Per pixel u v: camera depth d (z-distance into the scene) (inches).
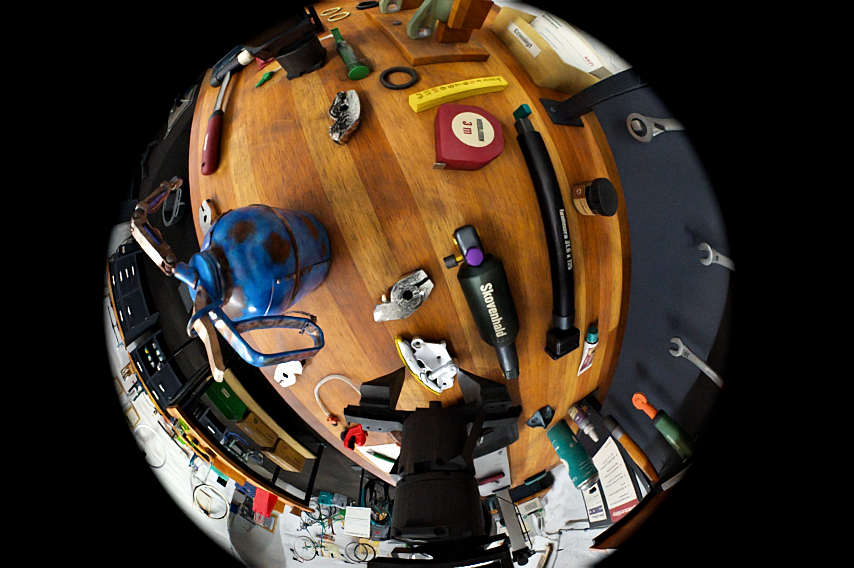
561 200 6.33
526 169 6.92
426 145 6.49
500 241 8.08
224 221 3.15
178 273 2.05
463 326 9.36
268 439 44.43
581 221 7.81
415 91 5.36
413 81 4.90
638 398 5.31
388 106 5.63
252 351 3.13
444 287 8.65
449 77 5.02
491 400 6.24
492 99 5.53
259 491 25.67
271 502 24.03
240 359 46.98
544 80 4.10
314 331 5.71
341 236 7.60
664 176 2.02
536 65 3.47
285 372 9.04
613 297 9.64
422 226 7.71
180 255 31.88
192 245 32.13
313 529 72.48
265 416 45.94
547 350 9.81
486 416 6.44
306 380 10.04
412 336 9.36
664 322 4.41
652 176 2.71
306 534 60.94
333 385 10.21
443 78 5.05
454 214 7.60
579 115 4.69
